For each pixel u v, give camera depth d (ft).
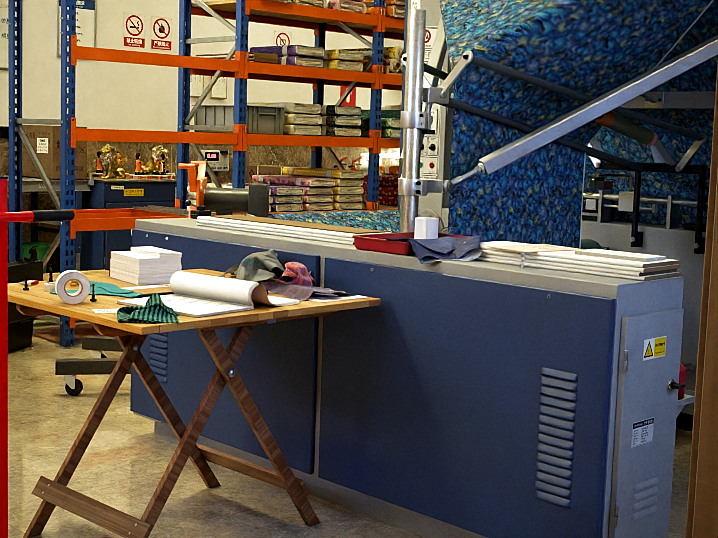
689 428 14.240
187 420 12.303
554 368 8.729
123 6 27.810
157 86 28.750
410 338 9.818
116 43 27.779
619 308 8.380
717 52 11.422
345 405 10.465
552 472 8.767
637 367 8.539
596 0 11.418
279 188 21.380
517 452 9.036
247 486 11.412
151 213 21.313
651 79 11.332
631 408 8.539
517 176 12.491
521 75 11.490
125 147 28.193
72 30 17.897
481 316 9.227
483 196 12.101
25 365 16.830
